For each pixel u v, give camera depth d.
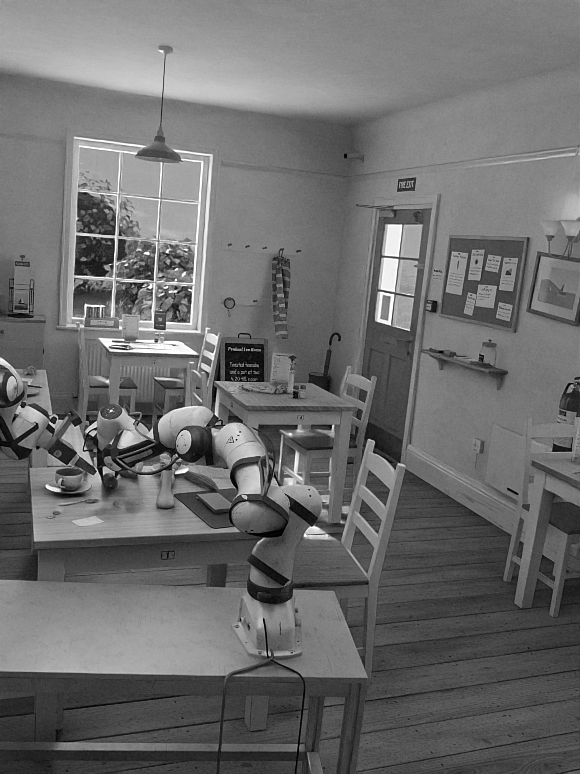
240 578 3.713
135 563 2.274
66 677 1.675
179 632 1.892
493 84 4.733
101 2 3.780
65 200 6.269
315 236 7.125
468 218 5.218
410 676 2.974
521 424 4.628
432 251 5.641
